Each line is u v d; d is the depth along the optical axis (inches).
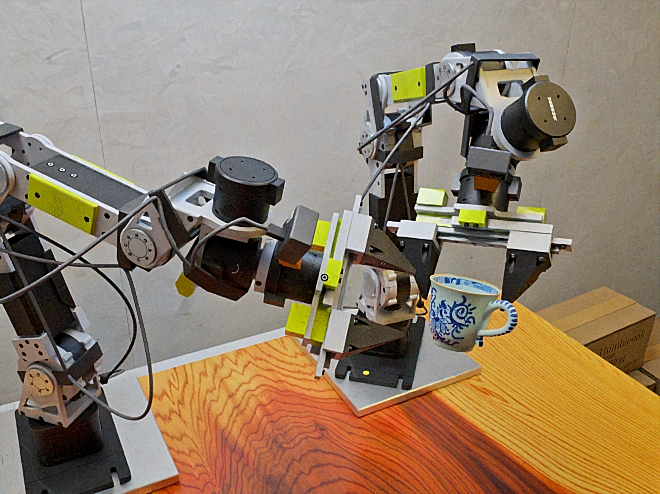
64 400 33.06
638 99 77.07
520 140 27.05
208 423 39.30
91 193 27.51
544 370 44.38
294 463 36.50
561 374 44.02
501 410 40.69
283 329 48.62
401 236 29.15
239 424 39.26
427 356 44.55
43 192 27.28
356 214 27.66
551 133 25.96
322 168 60.83
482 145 26.73
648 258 91.58
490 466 36.49
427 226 28.82
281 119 56.86
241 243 26.40
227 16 51.11
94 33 47.24
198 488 34.81
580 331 66.91
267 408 40.57
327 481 35.36
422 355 44.64
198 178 27.76
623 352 69.89
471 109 29.24
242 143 56.09
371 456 37.05
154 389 42.07
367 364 43.01
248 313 63.72
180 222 25.36
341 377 42.14
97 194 27.58
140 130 51.62
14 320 31.39
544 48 67.26
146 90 50.57
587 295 73.40
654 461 36.99
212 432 38.62
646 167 83.02
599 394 42.20
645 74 75.87
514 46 65.36
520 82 28.70
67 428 34.09
